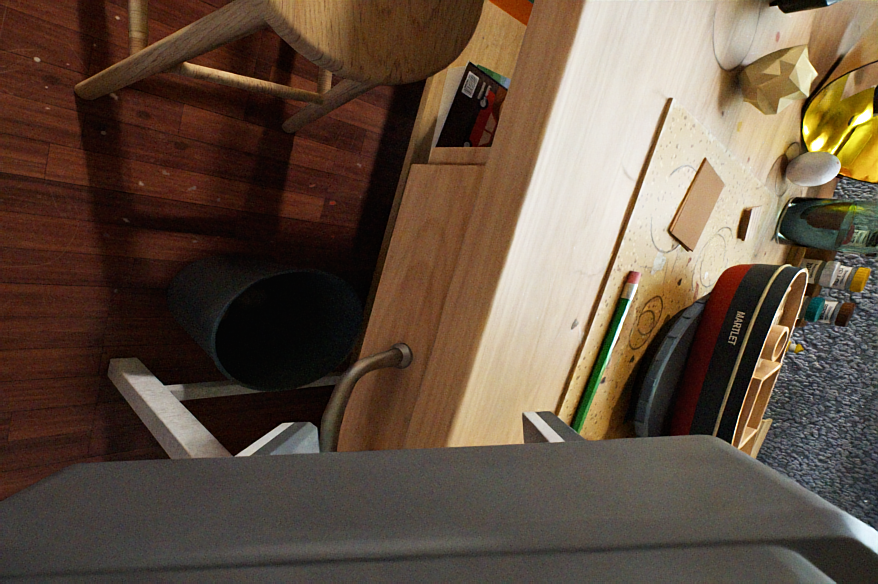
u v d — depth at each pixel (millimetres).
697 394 382
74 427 819
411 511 51
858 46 457
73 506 56
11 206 678
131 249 794
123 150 744
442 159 324
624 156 280
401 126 1071
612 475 58
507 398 276
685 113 308
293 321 922
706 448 64
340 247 1064
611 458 63
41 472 807
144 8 578
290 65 871
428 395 261
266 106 866
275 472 63
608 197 282
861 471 679
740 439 381
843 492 691
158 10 720
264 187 910
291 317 930
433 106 884
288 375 796
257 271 715
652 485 55
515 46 973
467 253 250
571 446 67
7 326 716
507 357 263
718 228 415
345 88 669
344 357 812
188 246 852
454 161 316
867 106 566
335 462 66
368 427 331
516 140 234
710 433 382
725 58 329
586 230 277
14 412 756
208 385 789
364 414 335
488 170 245
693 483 55
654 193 313
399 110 1055
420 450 69
